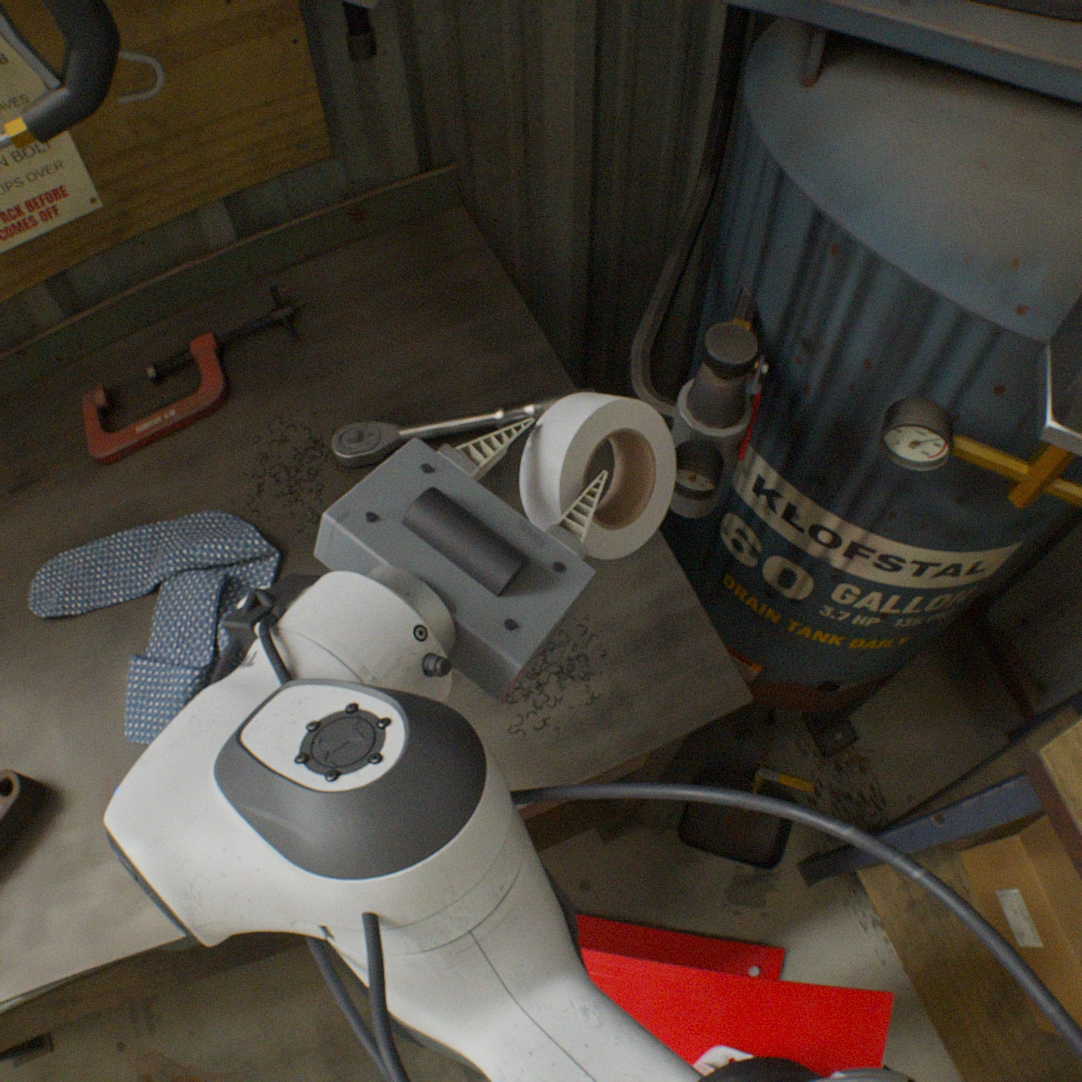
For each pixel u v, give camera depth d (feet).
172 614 2.367
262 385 2.801
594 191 3.586
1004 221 1.569
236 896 0.931
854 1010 2.354
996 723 5.019
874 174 1.712
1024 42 1.431
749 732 5.074
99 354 2.912
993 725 5.014
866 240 1.794
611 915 4.615
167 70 2.084
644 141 3.462
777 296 2.239
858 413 2.250
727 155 3.604
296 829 0.878
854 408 2.246
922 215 1.671
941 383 1.961
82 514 2.599
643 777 3.278
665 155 3.578
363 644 1.223
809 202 1.893
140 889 2.067
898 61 1.677
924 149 1.609
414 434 2.608
